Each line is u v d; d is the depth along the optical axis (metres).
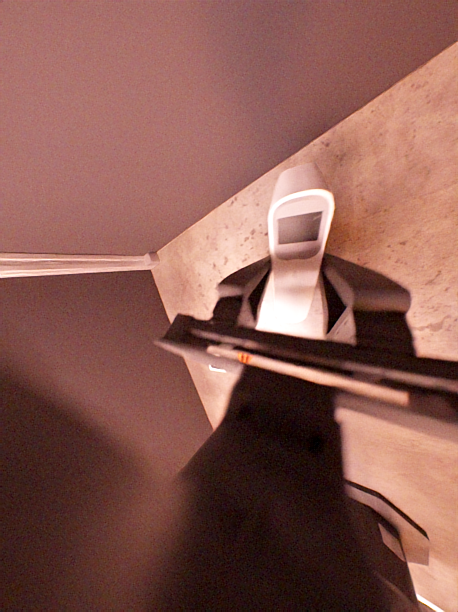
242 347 0.090
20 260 0.189
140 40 0.064
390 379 0.059
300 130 0.134
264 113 0.111
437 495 0.186
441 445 0.168
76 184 0.123
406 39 0.087
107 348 0.276
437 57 0.100
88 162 0.109
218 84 0.087
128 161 0.118
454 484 0.172
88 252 0.246
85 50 0.062
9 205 0.121
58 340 0.223
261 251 0.218
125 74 0.072
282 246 0.097
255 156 0.151
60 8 0.051
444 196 0.117
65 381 0.221
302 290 0.122
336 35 0.078
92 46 0.061
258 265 0.104
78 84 0.071
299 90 0.101
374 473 0.225
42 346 0.207
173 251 0.318
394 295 0.051
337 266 0.080
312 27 0.073
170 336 0.083
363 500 0.242
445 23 0.084
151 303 0.371
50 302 0.222
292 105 0.110
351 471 0.247
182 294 0.346
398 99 0.114
